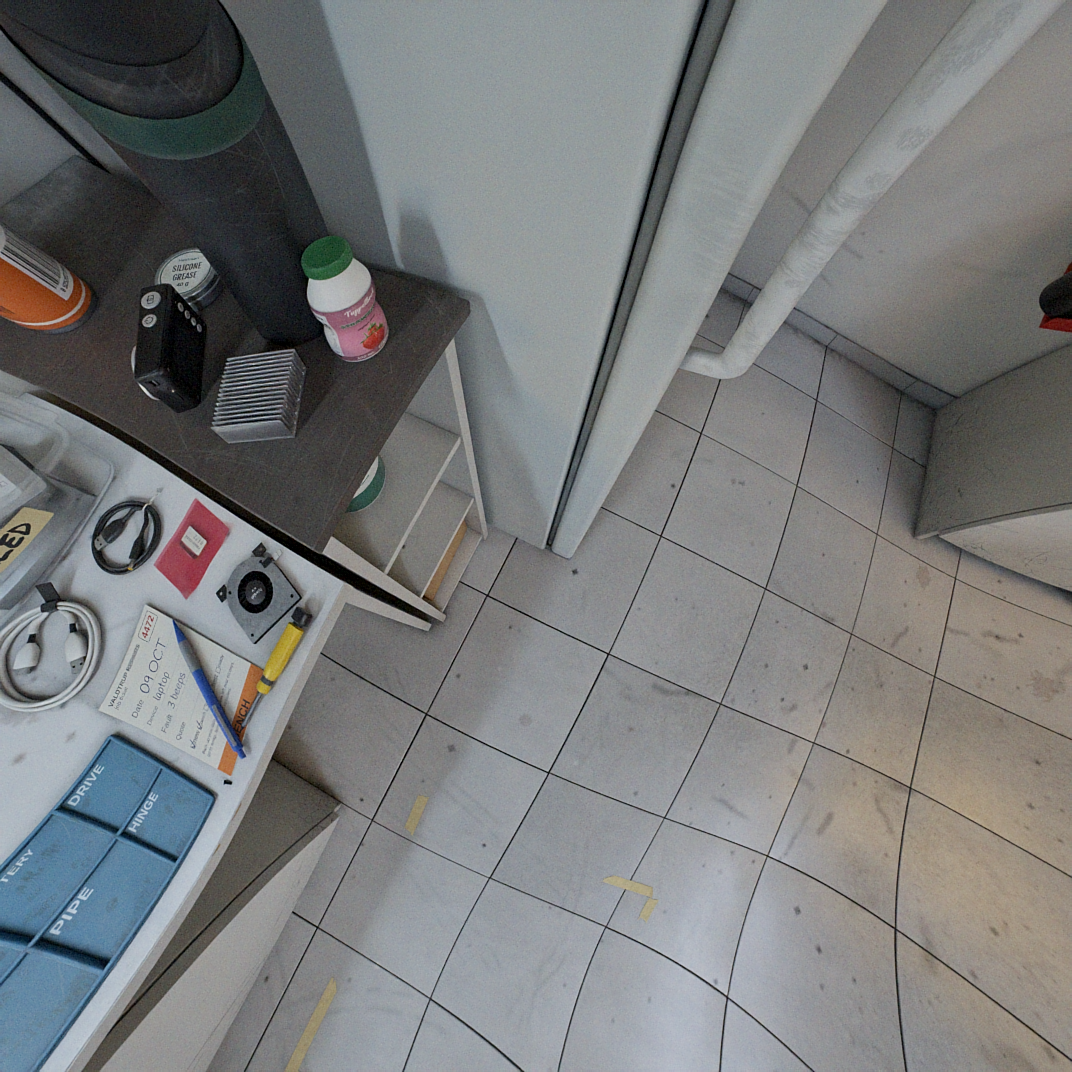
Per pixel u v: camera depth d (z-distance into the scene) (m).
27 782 0.369
